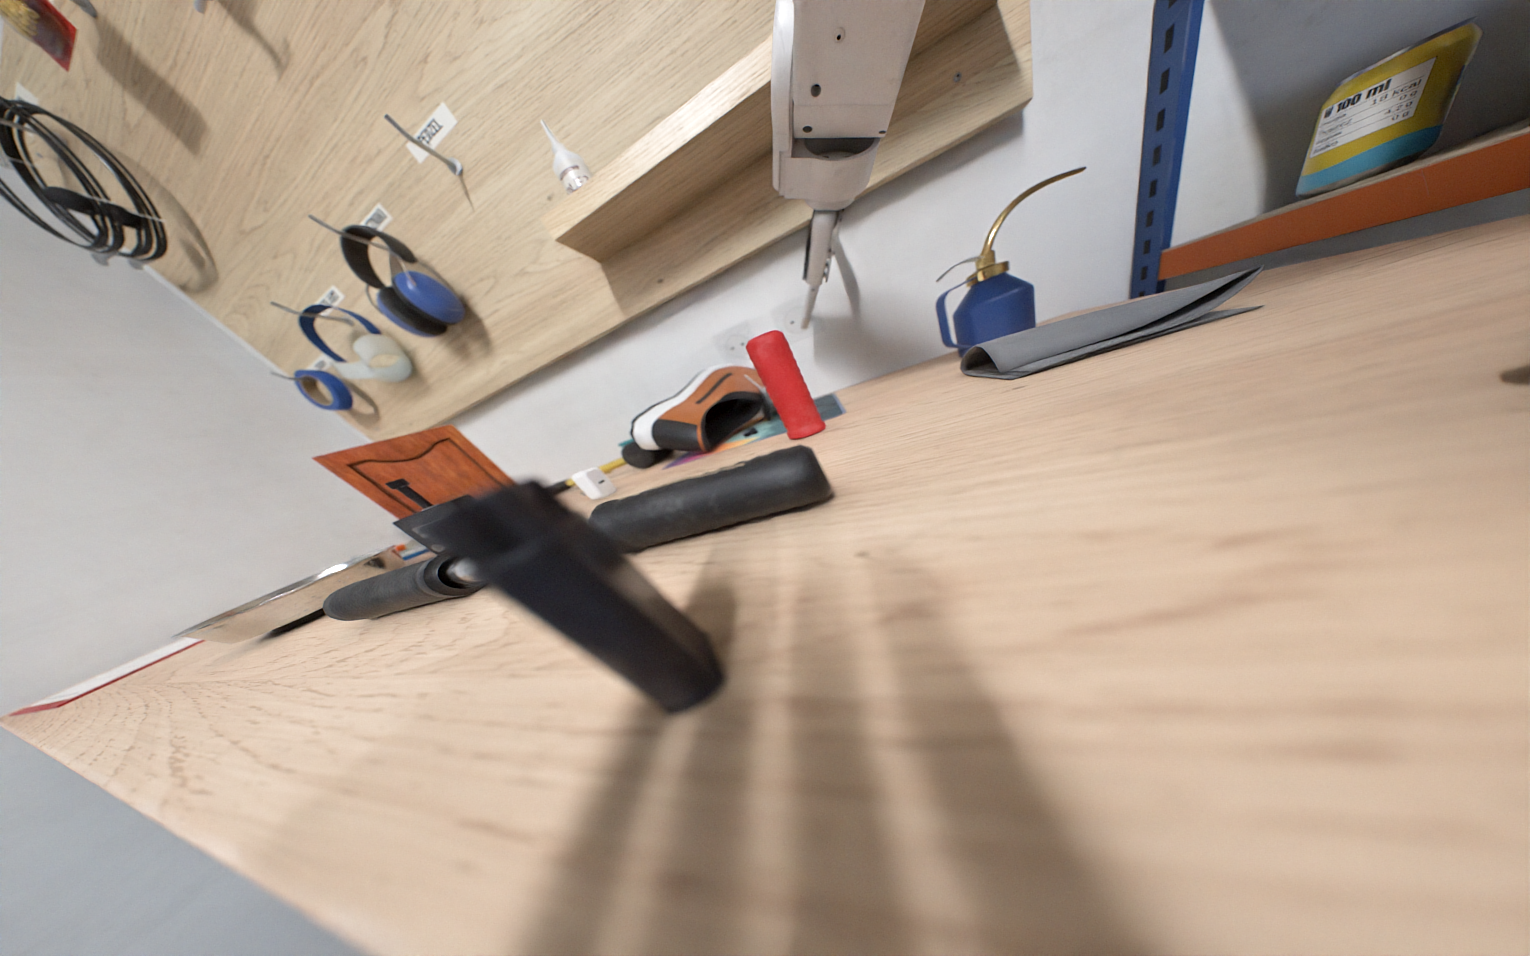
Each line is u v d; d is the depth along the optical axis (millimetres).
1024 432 133
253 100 447
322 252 558
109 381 588
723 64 361
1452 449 60
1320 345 115
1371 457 65
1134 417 113
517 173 449
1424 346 93
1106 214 403
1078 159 380
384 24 384
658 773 55
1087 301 457
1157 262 397
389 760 82
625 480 443
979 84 342
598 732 68
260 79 432
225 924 508
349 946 591
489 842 55
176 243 590
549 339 588
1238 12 310
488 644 124
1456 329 95
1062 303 463
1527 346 78
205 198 535
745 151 380
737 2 335
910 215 433
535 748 70
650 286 508
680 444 392
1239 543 58
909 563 83
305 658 190
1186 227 399
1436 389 75
